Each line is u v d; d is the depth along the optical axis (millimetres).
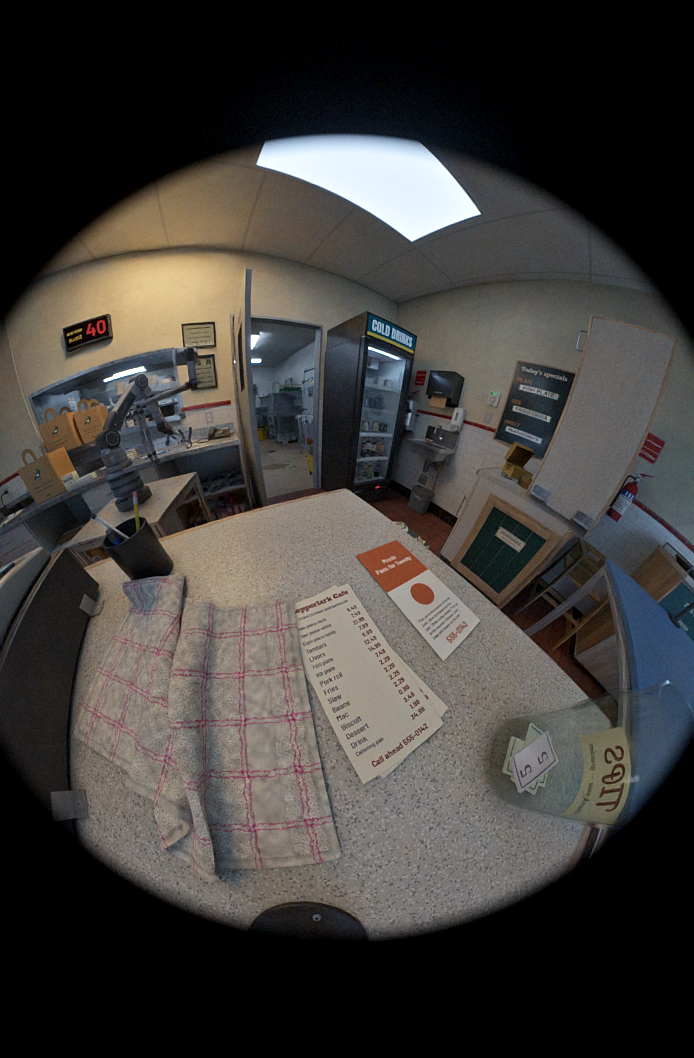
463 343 1112
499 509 959
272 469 3163
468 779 80
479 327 910
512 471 1051
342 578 280
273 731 119
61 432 486
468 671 172
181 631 161
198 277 489
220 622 199
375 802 75
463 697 148
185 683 116
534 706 120
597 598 623
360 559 311
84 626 127
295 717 133
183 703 101
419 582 279
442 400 1463
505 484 910
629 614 174
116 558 162
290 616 215
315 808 69
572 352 466
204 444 1106
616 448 324
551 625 1019
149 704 91
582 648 682
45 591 78
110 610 168
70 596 118
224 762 87
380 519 418
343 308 1203
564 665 736
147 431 504
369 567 298
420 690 157
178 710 93
